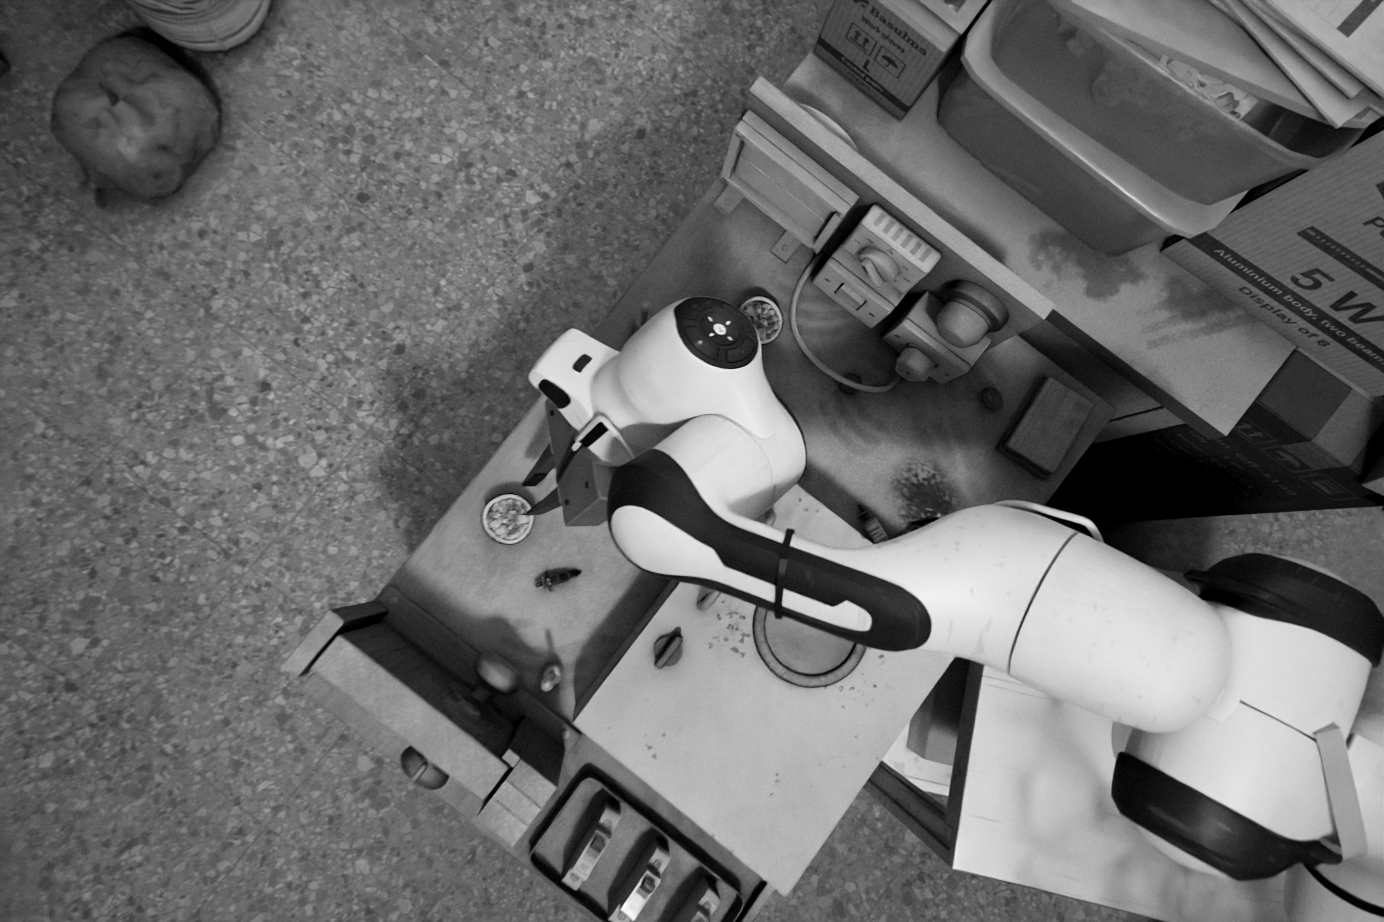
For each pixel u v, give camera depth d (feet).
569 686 3.907
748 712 3.522
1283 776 2.381
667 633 3.528
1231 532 6.719
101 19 6.538
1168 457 5.367
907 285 3.615
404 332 6.483
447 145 6.612
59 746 6.135
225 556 6.287
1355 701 2.441
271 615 6.272
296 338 6.435
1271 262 3.757
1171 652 2.264
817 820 3.505
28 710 6.143
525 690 3.850
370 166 6.566
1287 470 4.734
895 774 5.427
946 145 4.070
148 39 6.546
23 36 6.497
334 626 3.184
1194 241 3.904
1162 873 4.292
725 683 3.526
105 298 6.383
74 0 6.537
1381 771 2.455
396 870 6.188
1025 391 4.135
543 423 3.993
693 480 2.637
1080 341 4.118
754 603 2.619
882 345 4.114
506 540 3.850
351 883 6.166
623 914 3.675
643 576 3.964
